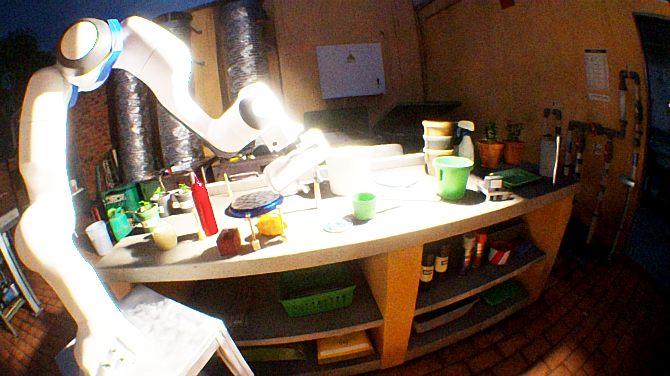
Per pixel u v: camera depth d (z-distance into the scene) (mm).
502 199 714
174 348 394
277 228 683
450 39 2827
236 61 2943
